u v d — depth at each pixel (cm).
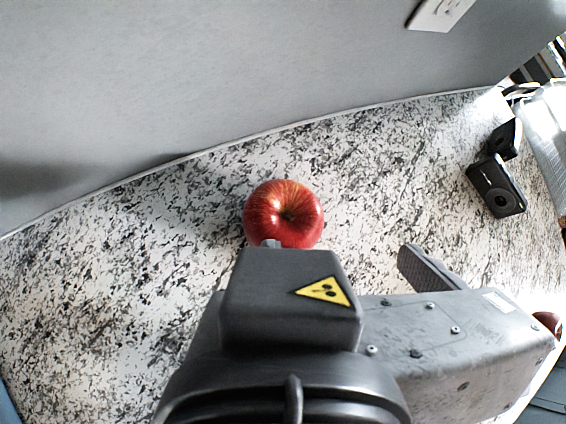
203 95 19.1
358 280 27.7
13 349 18.4
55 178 18.8
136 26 10.6
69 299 21.6
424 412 5.7
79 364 20.2
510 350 5.5
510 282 32.2
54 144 15.2
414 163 32.9
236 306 5.1
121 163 22.6
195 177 27.1
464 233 32.0
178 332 23.2
